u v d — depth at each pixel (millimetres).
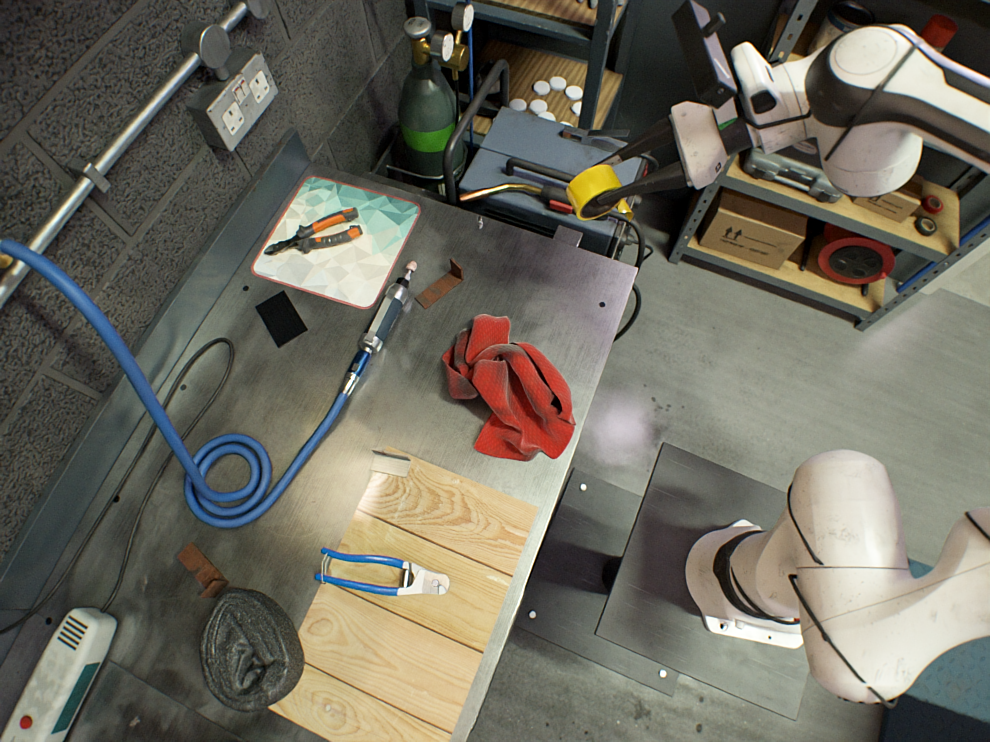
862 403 1821
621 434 1787
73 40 564
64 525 783
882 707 1461
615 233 1116
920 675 1485
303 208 1036
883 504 508
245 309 955
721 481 902
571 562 1624
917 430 1782
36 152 578
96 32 586
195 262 888
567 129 1197
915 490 1704
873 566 487
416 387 898
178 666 736
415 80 1078
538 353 866
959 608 419
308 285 971
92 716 707
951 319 1947
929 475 1722
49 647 687
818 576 514
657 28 1531
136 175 724
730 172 1575
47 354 687
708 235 1861
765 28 1402
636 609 827
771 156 1511
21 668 727
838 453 553
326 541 805
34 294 639
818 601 507
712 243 1889
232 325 943
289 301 956
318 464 849
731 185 1595
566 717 1474
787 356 1890
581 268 983
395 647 748
